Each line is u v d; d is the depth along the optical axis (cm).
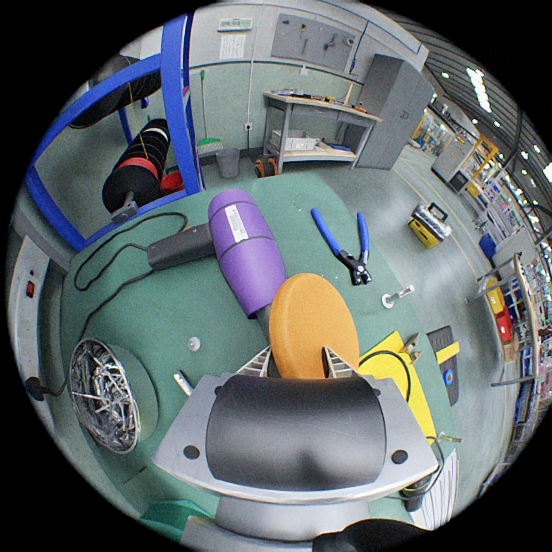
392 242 148.5
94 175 28.6
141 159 30.1
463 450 56.6
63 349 11.0
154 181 33.8
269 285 17.5
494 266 196.9
